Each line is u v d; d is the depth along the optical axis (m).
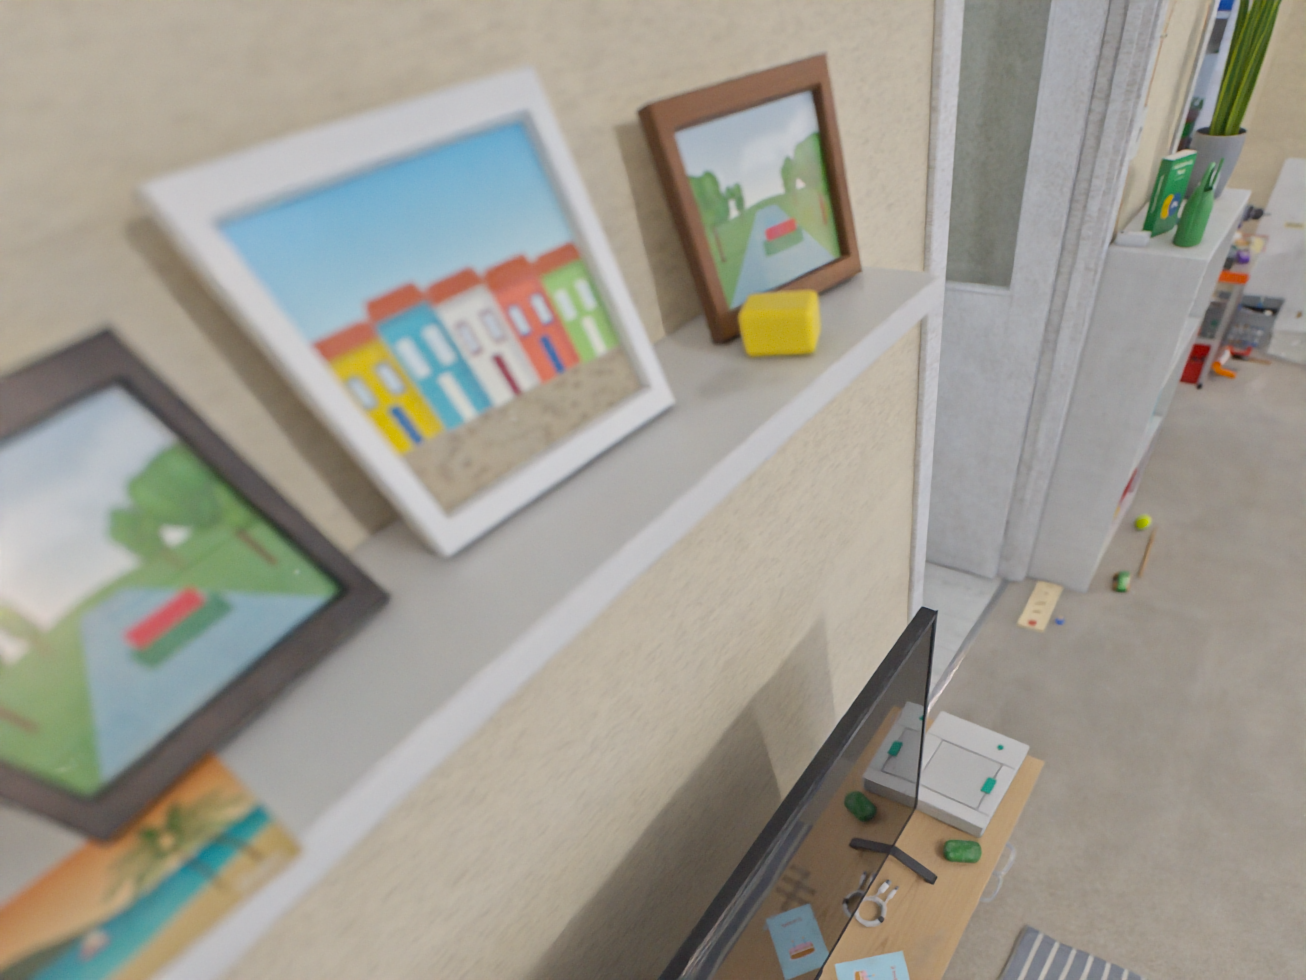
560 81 0.343
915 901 1.222
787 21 0.456
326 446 0.323
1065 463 1.969
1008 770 1.304
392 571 0.337
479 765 0.501
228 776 0.262
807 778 0.653
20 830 0.256
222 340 0.271
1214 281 1.855
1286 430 2.835
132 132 0.223
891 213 0.678
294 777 0.260
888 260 0.712
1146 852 1.732
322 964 0.447
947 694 2.107
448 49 0.294
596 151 0.378
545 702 0.536
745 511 0.675
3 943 0.225
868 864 1.069
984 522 2.209
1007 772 1.301
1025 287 1.573
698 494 0.364
